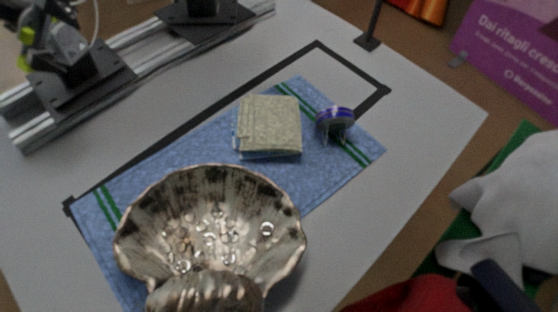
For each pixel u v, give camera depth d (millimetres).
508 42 1859
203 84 783
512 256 892
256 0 1001
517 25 1769
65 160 646
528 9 1682
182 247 545
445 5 2195
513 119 1892
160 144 681
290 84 792
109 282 517
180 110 735
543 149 938
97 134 687
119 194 608
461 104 800
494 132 1820
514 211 896
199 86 779
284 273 495
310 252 573
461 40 2107
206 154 669
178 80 787
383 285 1316
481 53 2037
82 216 577
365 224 607
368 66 853
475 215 976
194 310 410
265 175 649
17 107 698
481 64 2076
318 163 671
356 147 699
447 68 2111
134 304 501
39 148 659
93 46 766
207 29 831
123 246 509
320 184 645
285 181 644
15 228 559
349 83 812
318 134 712
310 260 565
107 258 539
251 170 591
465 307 687
